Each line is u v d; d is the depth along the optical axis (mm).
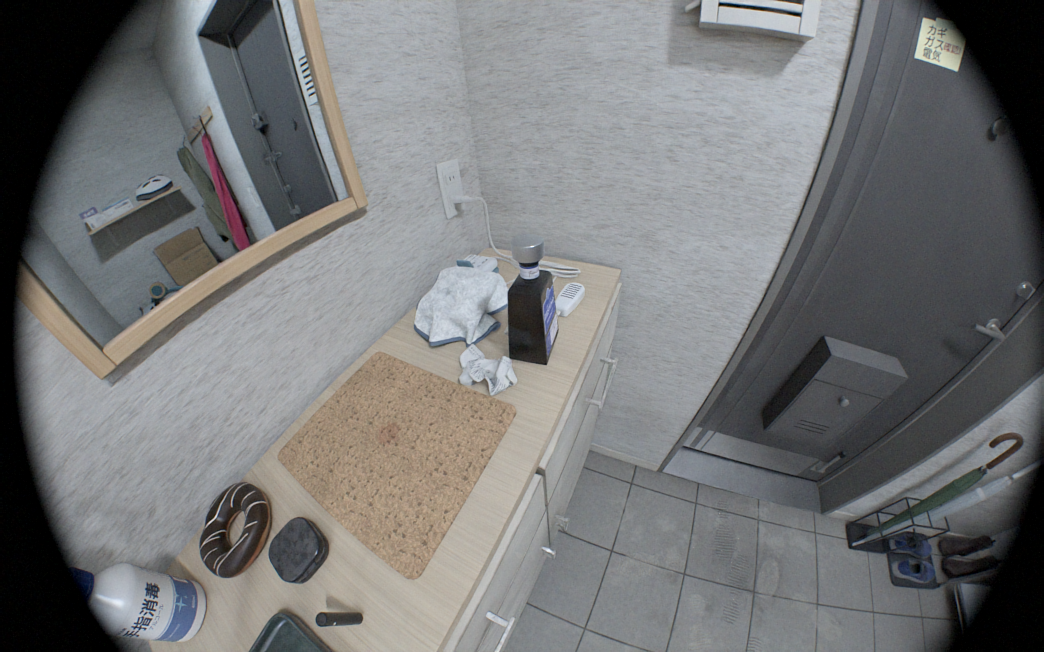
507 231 712
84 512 106
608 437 1148
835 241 487
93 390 127
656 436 1006
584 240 640
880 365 525
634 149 468
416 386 396
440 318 446
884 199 377
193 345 222
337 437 333
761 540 870
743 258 501
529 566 481
